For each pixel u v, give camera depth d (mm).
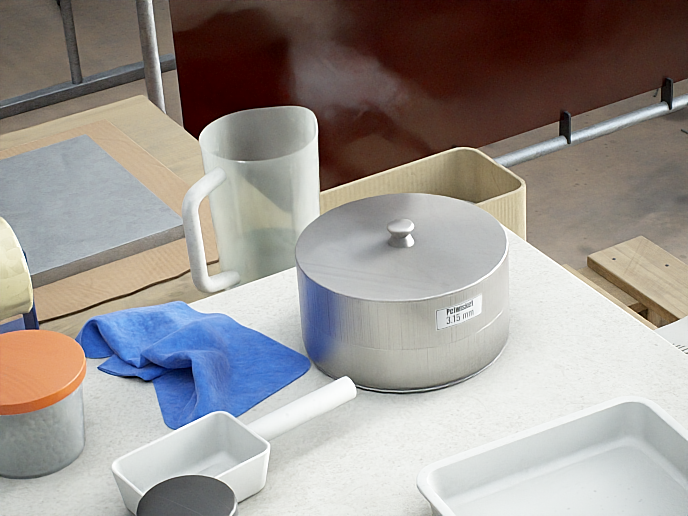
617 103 3927
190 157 2336
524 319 1726
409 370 1614
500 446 1489
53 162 2295
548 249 3402
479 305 1609
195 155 2340
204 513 1380
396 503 1494
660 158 3693
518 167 3697
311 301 1632
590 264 3094
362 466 1540
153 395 1653
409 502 1494
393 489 1510
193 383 1662
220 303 1786
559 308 1739
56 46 4391
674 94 3948
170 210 2164
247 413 1619
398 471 1531
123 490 1486
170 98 4091
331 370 1650
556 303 1747
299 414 1545
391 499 1499
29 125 4013
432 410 1605
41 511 1514
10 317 2010
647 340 1682
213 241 2131
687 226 3445
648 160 3688
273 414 1539
